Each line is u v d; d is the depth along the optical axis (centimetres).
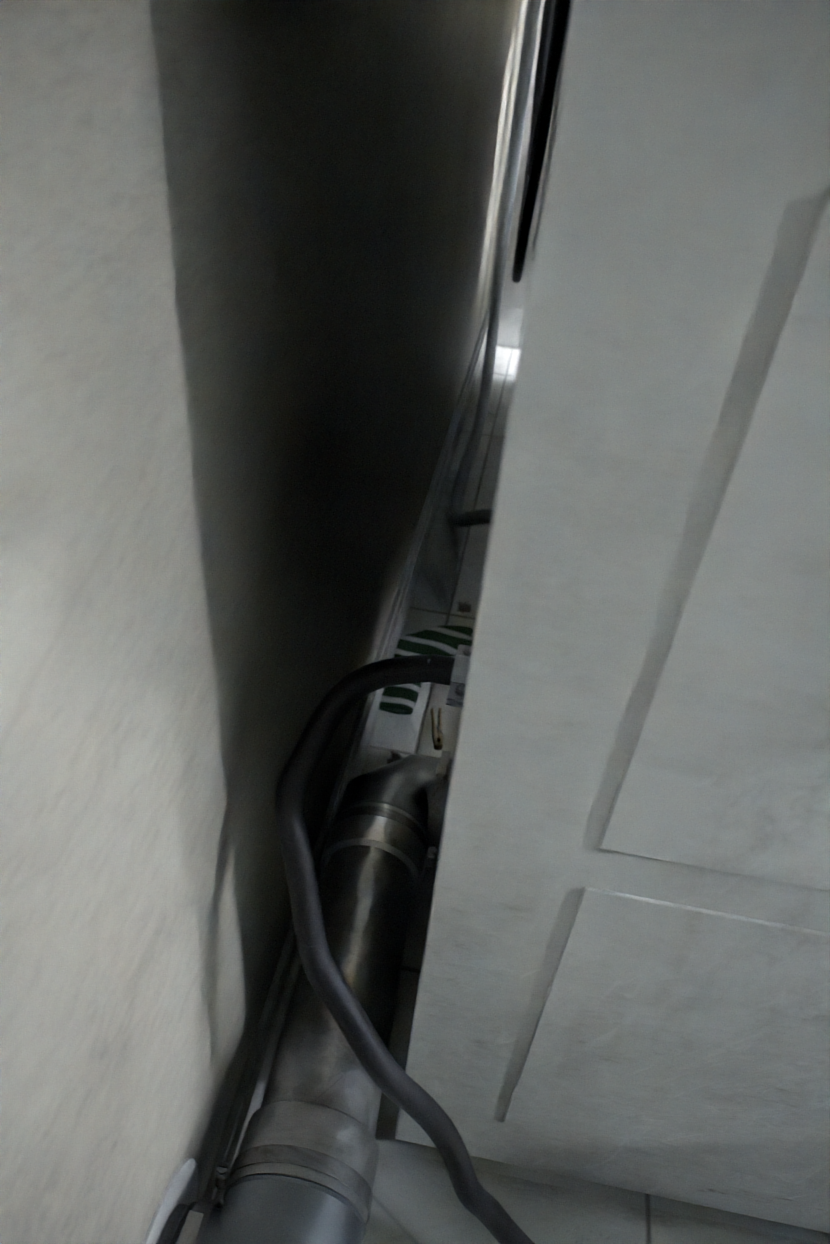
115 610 36.3
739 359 32.3
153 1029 51.3
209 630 48.8
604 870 52.3
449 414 170.2
